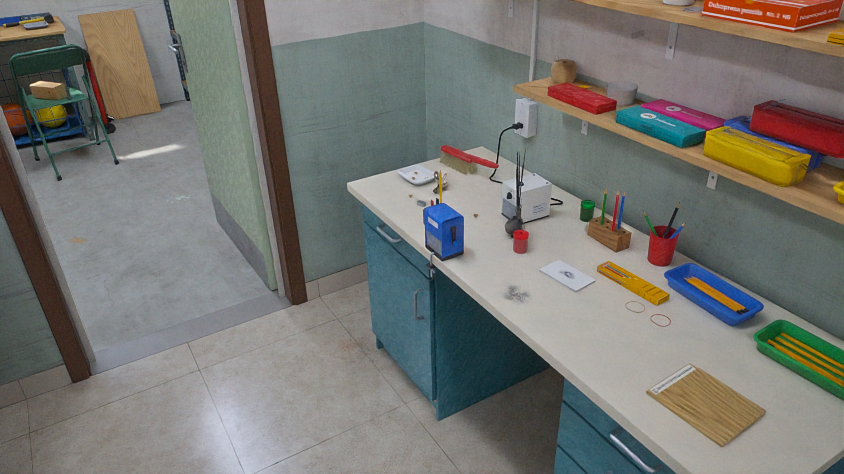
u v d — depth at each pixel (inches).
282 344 103.52
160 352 102.63
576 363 54.30
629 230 73.42
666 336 57.04
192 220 141.13
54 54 155.08
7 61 185.51
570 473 60.99
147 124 195.75
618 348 55.82
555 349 55.93
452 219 66.88
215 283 119.35
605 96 70.22
